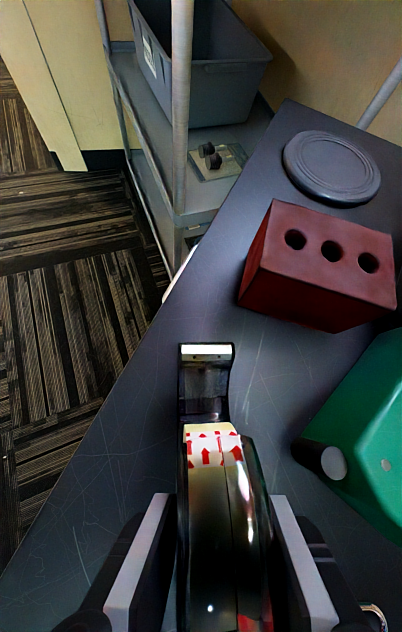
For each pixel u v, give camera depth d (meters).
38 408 0.776
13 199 1.071
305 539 0.061
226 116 0.661
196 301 0.156
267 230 0.121
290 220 0.126
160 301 0.983
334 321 0.141
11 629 0.091
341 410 0.121
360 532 0.120
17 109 1.297
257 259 0.126
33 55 0.791
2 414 0.756
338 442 0.103
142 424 0.125
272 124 0.247
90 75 0.880
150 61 0.613
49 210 1.076
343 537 0.118
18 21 0.719
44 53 0.801
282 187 0.212
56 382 0.813
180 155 0.383
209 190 0.577
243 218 0.191
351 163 0.227
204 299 0.158
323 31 0.573
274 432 0.132
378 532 0.121
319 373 0.149
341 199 0.206
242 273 0.170
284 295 0.129
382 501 0.086
